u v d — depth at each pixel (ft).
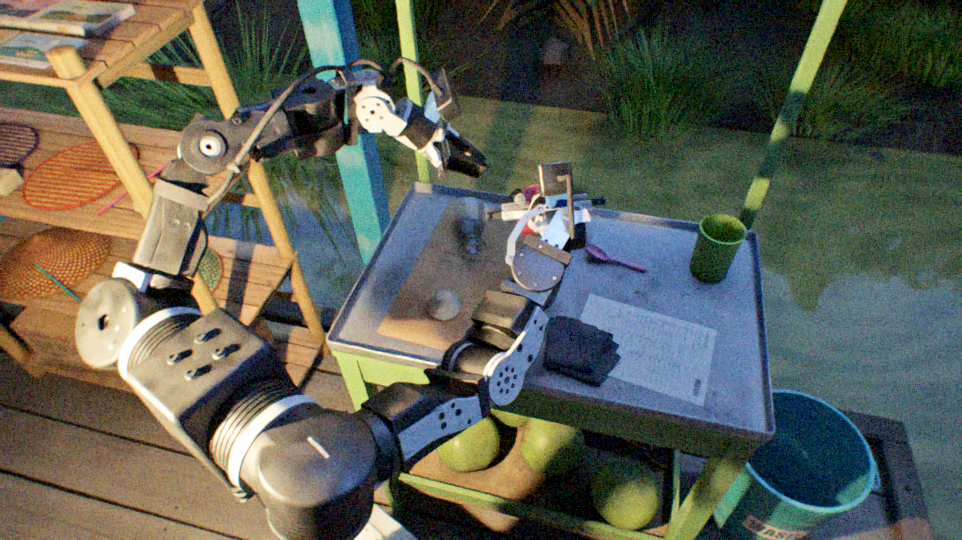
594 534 4.820
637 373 3.427
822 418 4.830
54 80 3.104
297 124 2.360
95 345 2.056
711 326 3.659
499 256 4.114
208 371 1.784
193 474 5.816
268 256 5.598
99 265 5.540
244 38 15.375
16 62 3.228
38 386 6.576
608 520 4.677
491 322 2.217
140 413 6.309
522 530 5.370
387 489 5.185
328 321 6.922
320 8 3.826
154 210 2.097
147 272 2.133
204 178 2.147
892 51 12.288
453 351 2.240
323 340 6.536
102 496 5.680
